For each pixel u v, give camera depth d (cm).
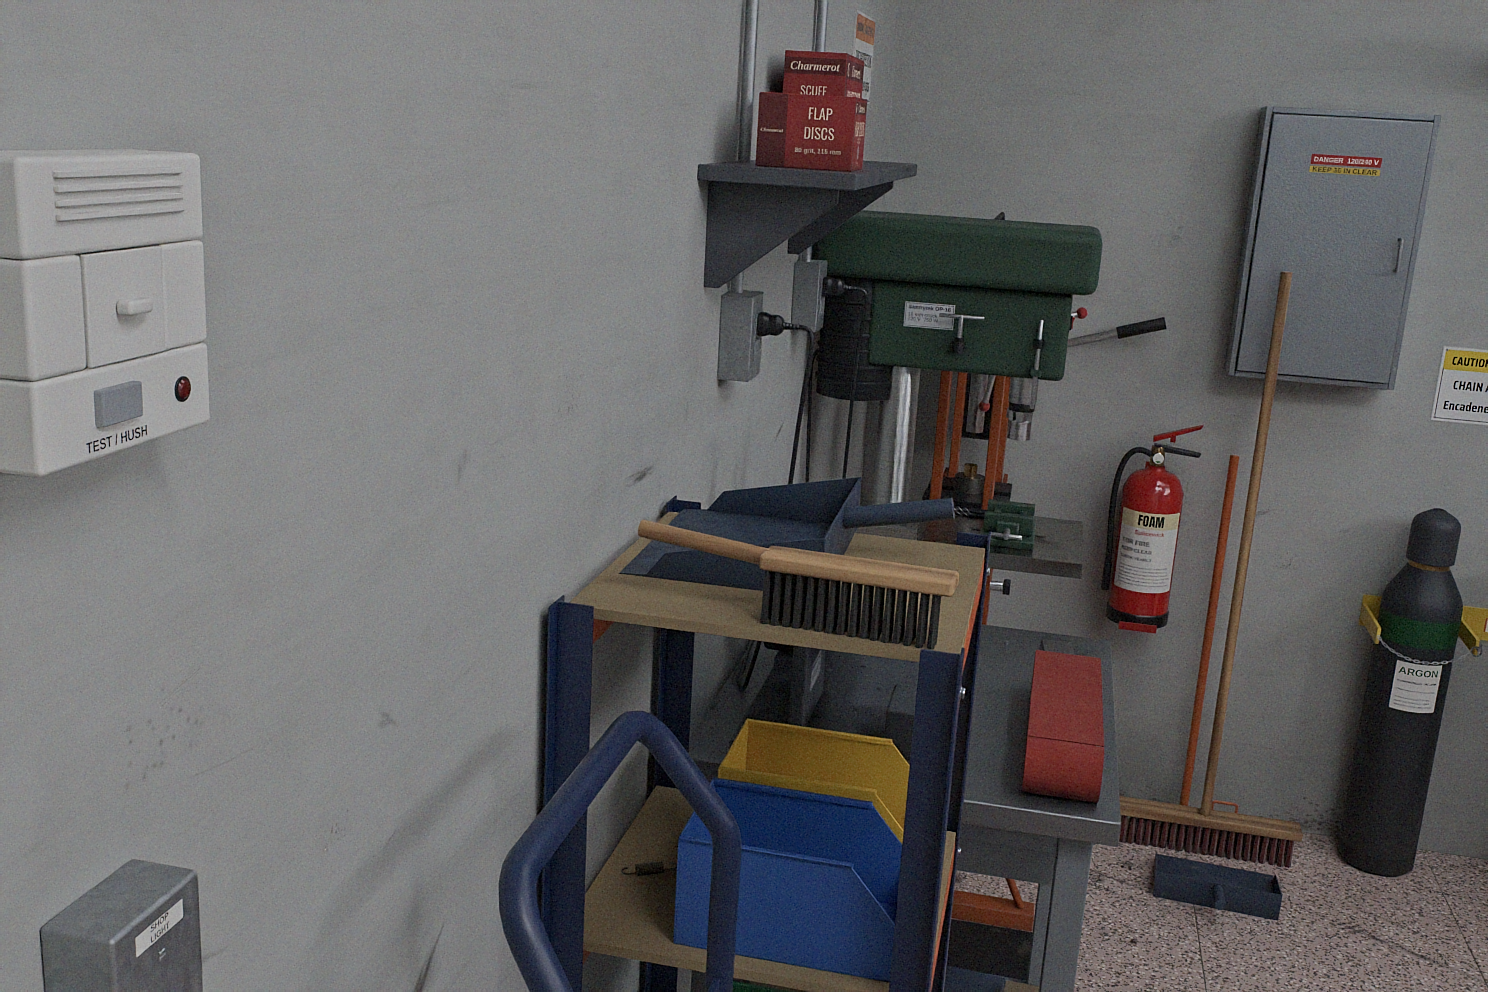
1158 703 375.8
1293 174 327.4
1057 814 188.8
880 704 213.3
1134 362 356.8
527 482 133.2
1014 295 257.1
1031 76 346.4
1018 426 267.8
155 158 67.6
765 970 149.2
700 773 130.8
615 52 144.3
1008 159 352.1
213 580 83.9
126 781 77.7
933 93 352.4
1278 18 331.5
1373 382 335.3
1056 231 250.6
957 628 143.3
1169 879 336.8
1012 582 376.9
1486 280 334.7
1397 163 322.0
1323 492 354.1
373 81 96.1
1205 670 361.9
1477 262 334.3
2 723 67.7
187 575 81.2
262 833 92.6
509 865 100.2
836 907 147.6
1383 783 348.8
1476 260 334.2
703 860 149.8
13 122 64.2
